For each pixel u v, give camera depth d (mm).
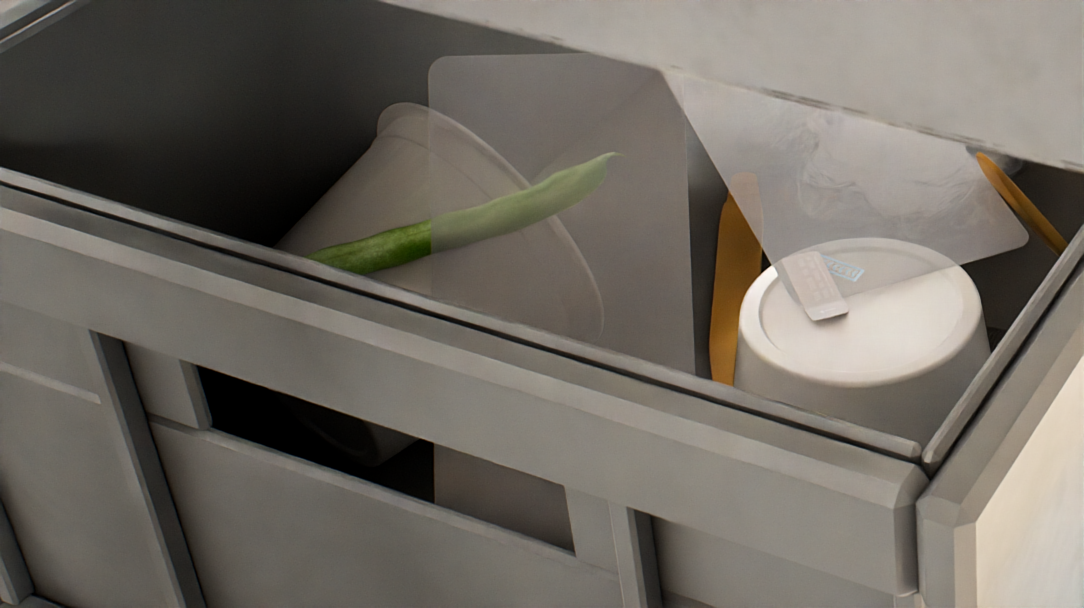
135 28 513
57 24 490
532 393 373
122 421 449
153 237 410
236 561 473
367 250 534
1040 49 203
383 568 448
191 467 459
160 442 459
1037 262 661
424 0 237
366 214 552
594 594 419
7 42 479
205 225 553
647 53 226
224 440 449
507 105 675
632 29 225
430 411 389
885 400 498
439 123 568
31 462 489
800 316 519
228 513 463
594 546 410
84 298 418
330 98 590
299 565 462
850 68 215
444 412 387
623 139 725
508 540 423
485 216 545
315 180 592
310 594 467
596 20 227
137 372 448
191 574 481
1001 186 551
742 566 393
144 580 496
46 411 473
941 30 207
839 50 214
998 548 360
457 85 646
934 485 349
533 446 381
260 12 554
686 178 703
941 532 345
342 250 532
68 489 488
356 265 534
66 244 412
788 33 216
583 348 380
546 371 374
